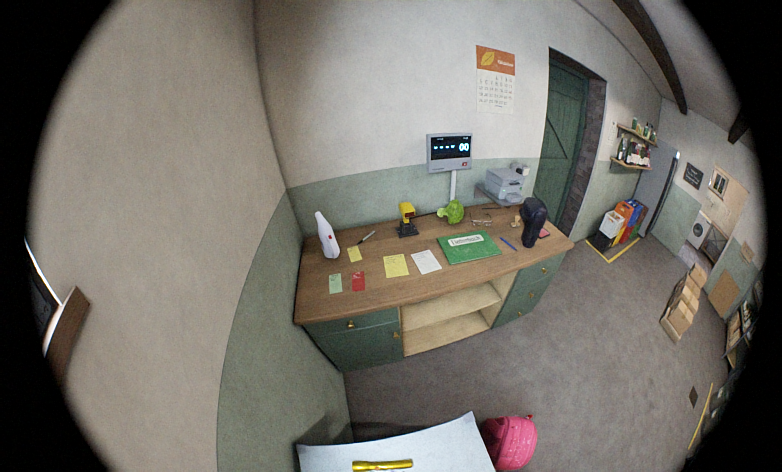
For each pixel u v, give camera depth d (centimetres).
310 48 67.9
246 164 61.9
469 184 134.6
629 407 58.0
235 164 54.0
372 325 97.2
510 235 114.8
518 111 109.1
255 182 69.0
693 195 98.5
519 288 115.4
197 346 25.7
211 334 31.3
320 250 116.0
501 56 85.2
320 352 103.0
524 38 77.3
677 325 70.4
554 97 134.5
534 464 61.5
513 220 126.9
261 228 70.4
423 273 97.4
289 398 52.8
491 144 120.4
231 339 37.6
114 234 11.3
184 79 22.9
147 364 12.1
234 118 51.5
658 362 68.5
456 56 83.9
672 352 63.2
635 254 186.8
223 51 35.3
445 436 41.7
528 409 96.0
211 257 38.4
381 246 115.3
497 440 62.6
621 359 95.0
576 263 197.1
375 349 113.5
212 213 40.9
